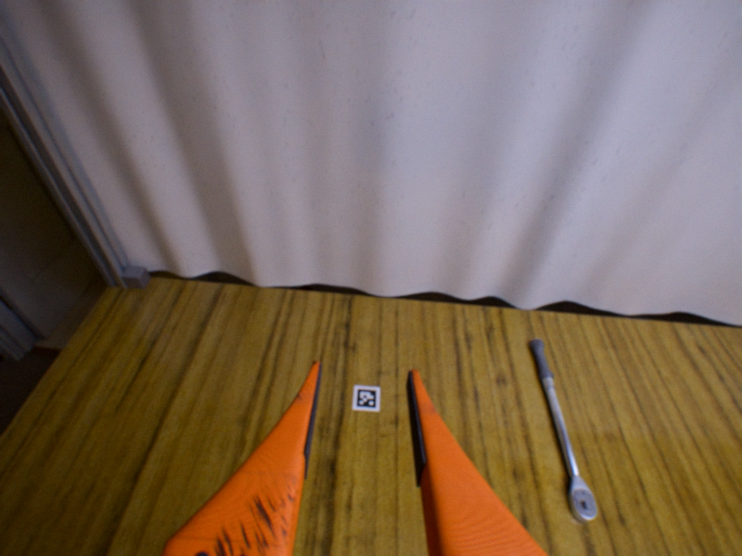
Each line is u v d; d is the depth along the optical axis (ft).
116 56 1.820
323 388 2.262
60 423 2.045
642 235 2.299
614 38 1.597
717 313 2.716
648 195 2.136
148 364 2.322
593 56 1.670
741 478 1.979
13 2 1.673
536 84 1.758
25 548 1.649
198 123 2.010
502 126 1.908
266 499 0.429
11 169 4.690
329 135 2.021
